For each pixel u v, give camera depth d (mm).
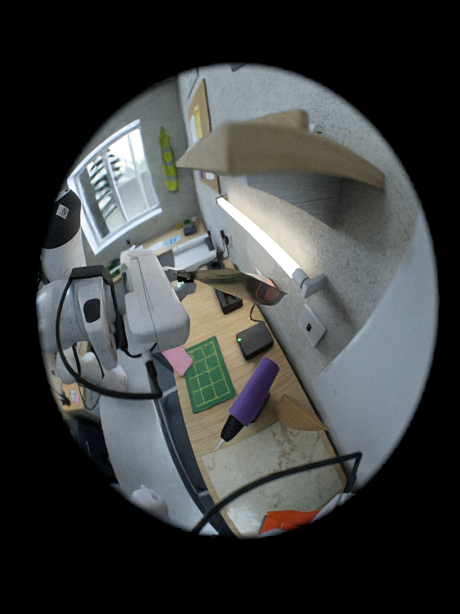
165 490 258
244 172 51
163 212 1615
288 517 77
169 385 1347
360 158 56
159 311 157
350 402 78
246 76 125
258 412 379
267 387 298
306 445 337
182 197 1610
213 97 287
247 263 688
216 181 649
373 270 148
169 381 1373
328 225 188
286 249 356
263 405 407
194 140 741
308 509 168
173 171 1232
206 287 799
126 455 319
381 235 117
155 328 139
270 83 110
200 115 451
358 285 184
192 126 650
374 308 160
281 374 501
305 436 356
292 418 285
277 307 527
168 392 1177
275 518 80
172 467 330
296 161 53
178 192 1545
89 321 92
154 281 192
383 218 104
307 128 54
